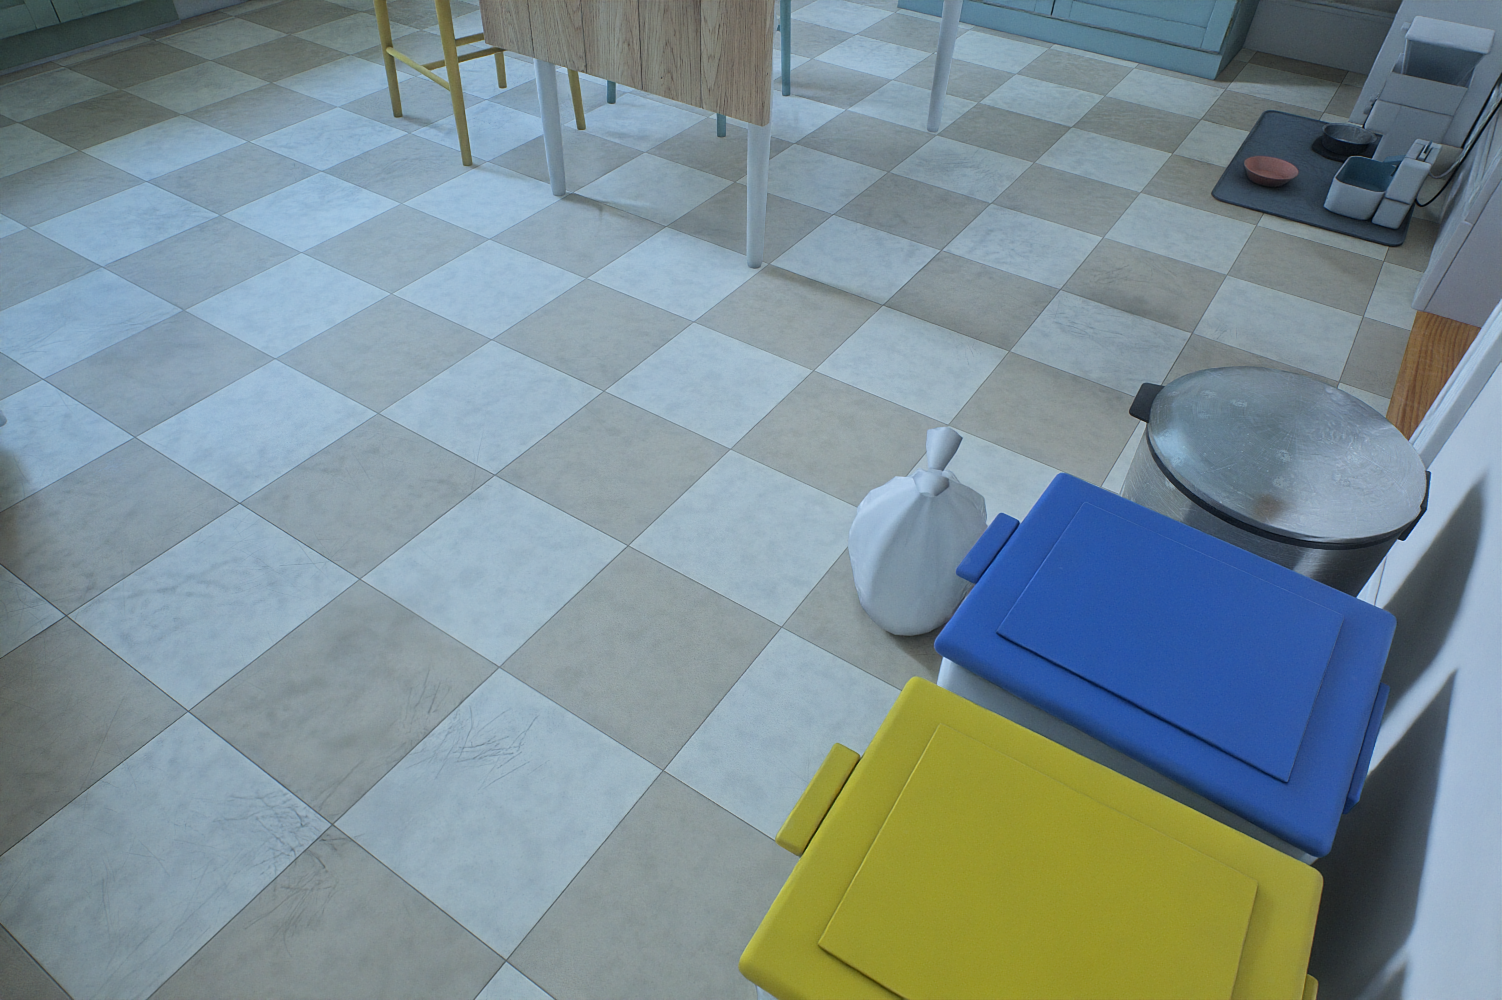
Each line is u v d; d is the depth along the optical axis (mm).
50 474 1693
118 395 1856
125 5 3095
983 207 2512
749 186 2122
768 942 666
